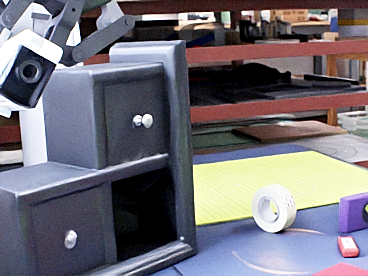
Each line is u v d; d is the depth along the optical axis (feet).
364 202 2.483
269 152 3.973
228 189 3.151
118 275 2.064
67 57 1.512
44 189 1.879
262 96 5.446
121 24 1.573
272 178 3.319
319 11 18.088
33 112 2.876
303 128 7.195
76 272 2.010
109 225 2.086
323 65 19.732
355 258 2.218
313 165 3.554
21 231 1.838
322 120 19.107
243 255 2.311
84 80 2.004
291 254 2.295
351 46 5.274
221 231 2.580
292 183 3.206
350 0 5.098
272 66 19.103
